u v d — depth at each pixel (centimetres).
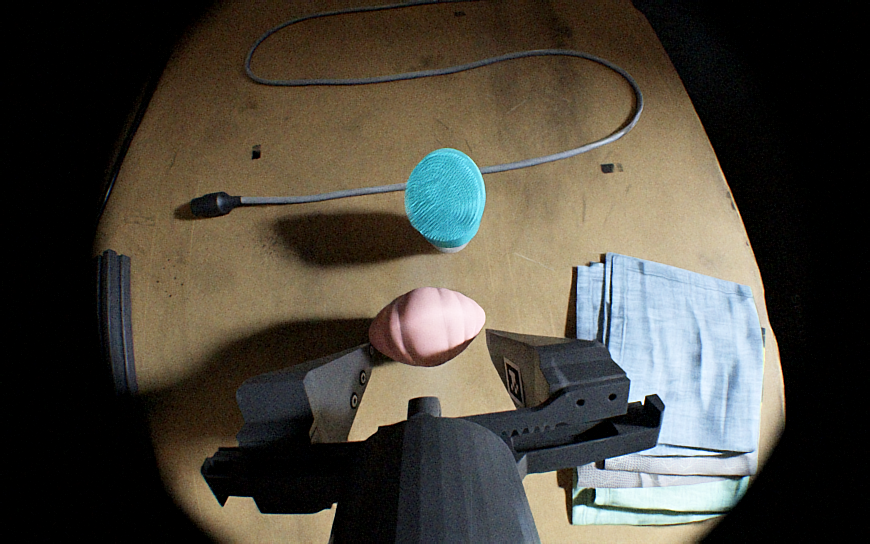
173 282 26.1
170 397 23.5
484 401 23.4
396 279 25.9
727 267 25.8
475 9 34.2
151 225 27.6
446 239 21.1
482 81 31.2
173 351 24.5
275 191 28.2
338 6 34.9
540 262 26.1
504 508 6.9
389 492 6.9
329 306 25.4
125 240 27.3
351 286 25.8
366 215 27.4
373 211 27.5
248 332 24.9
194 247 26.9
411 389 23.7
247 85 31.8
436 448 8.0
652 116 30.0
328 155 29.1
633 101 30.5
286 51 33.0
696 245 26.4
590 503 21.0
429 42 32.8
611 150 28.9
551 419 10.7
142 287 26.0
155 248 27.0
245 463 10.4
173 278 26.2
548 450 10.3
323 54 32.7
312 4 35.3
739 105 136.7
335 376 13.7
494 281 25.8
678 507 19.4
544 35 33.0
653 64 32.0
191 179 28.8
